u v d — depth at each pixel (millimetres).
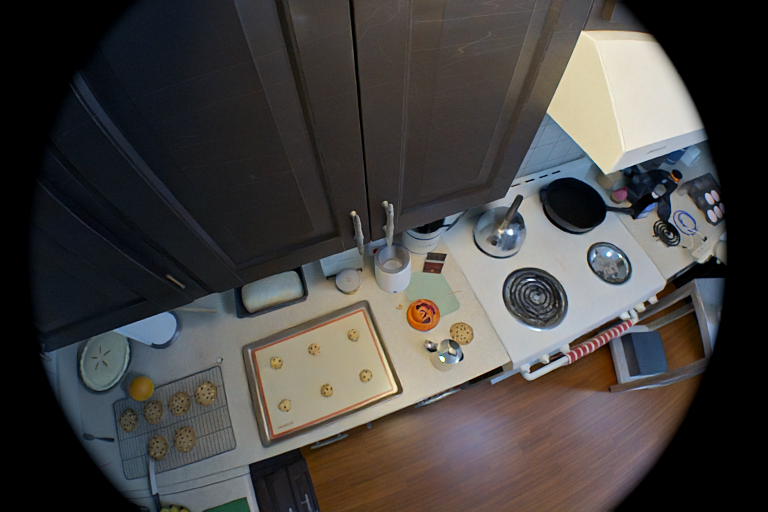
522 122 484
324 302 1083
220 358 996
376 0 264
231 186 390
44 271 367
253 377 960
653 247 1141
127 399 927
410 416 1694
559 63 399
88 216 350
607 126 412
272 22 256
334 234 574
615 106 391
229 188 392
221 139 330
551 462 1531
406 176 510
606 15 355
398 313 1054
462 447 1602
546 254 1144
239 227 460
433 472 1548
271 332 1036
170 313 1067
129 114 268
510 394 1725
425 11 293
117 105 257
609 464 1489
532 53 381
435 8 291
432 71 355
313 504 1336
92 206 346
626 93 393
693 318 1860
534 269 1114
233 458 847
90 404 912
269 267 578
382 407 911
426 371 958
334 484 1535
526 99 443
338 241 588
